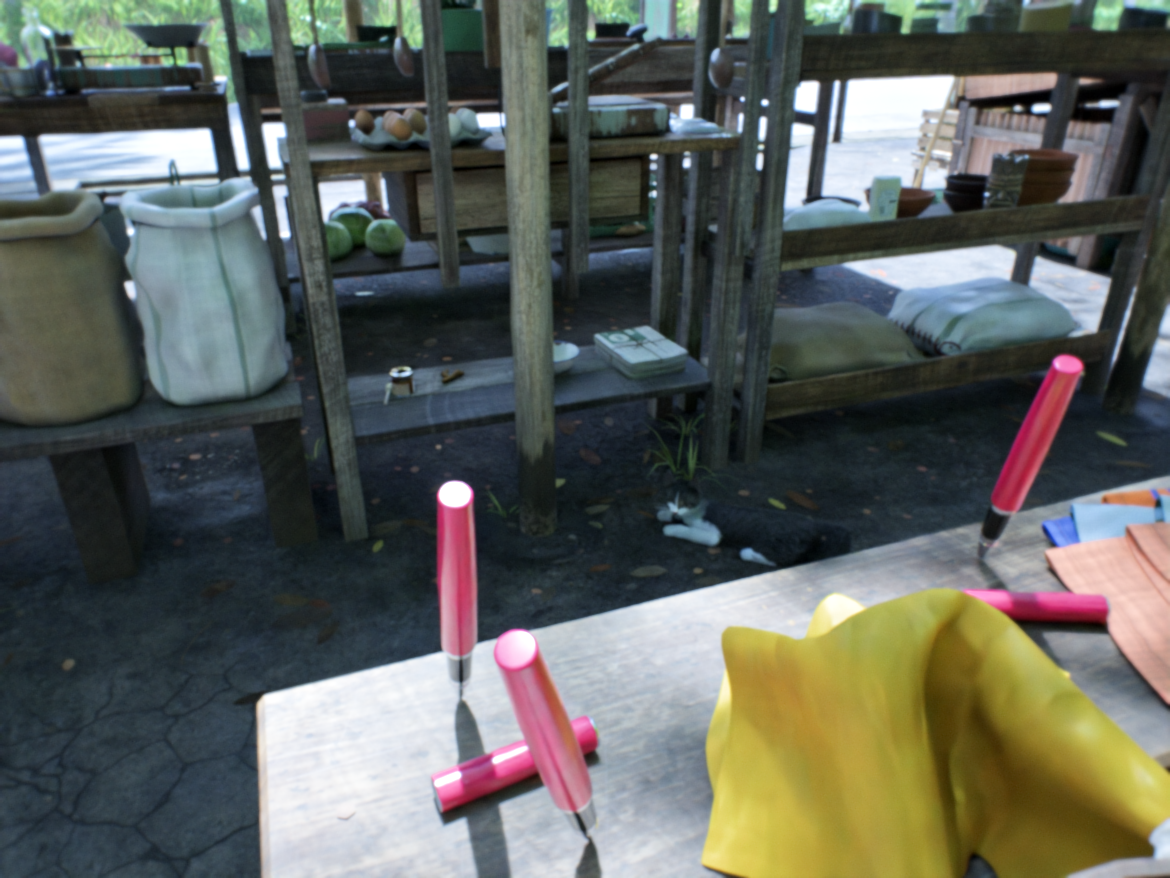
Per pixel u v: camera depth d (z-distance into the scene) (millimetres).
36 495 2003
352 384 1988
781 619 375
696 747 310
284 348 1791
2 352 1471
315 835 278
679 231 2129
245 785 1239
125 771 1264
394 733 317
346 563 1743
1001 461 2117
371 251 3172
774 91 1740
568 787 221
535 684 177
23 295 1434
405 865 267
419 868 266
